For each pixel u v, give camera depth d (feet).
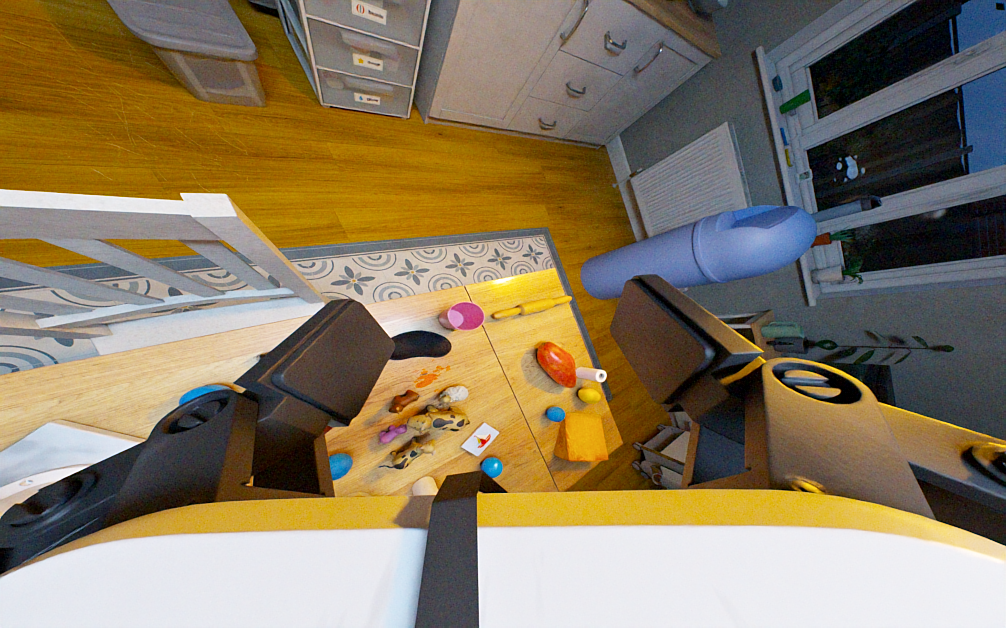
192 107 2.908
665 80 4.634
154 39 2.260
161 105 2.789
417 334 1.625
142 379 1.084
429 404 1.680
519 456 2.006
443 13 2.917
